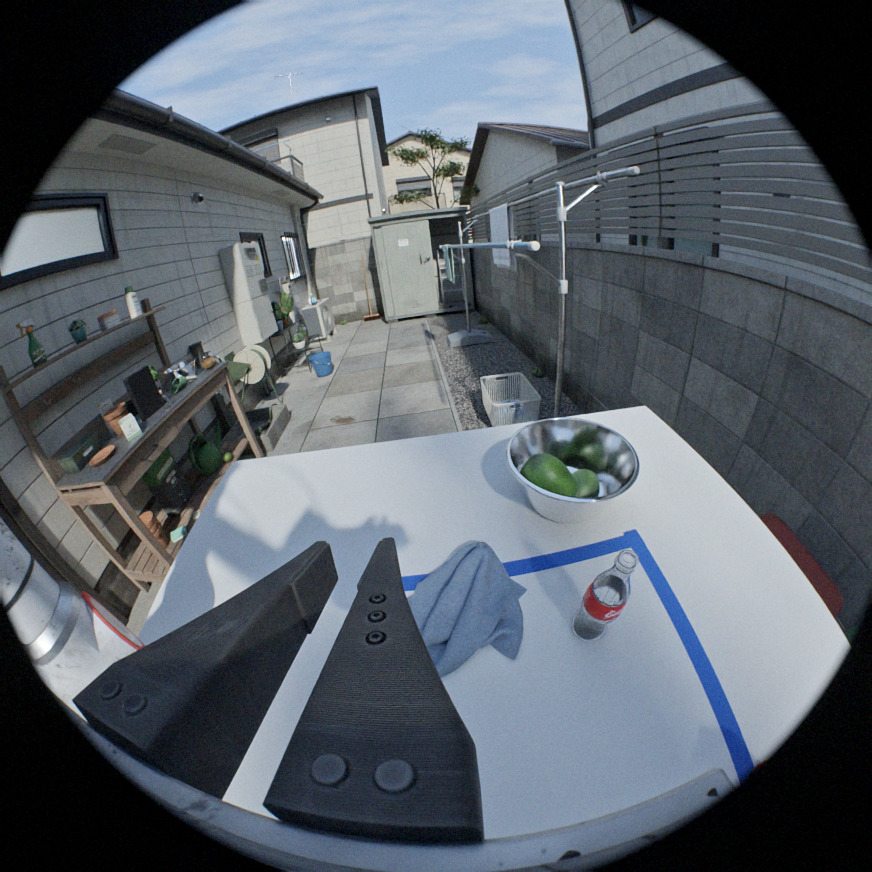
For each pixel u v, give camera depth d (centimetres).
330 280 565.7
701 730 19.0
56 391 83.5
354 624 5.1
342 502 63.7
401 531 55.8
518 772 21.7
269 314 314.9
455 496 61.9
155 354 166.6
